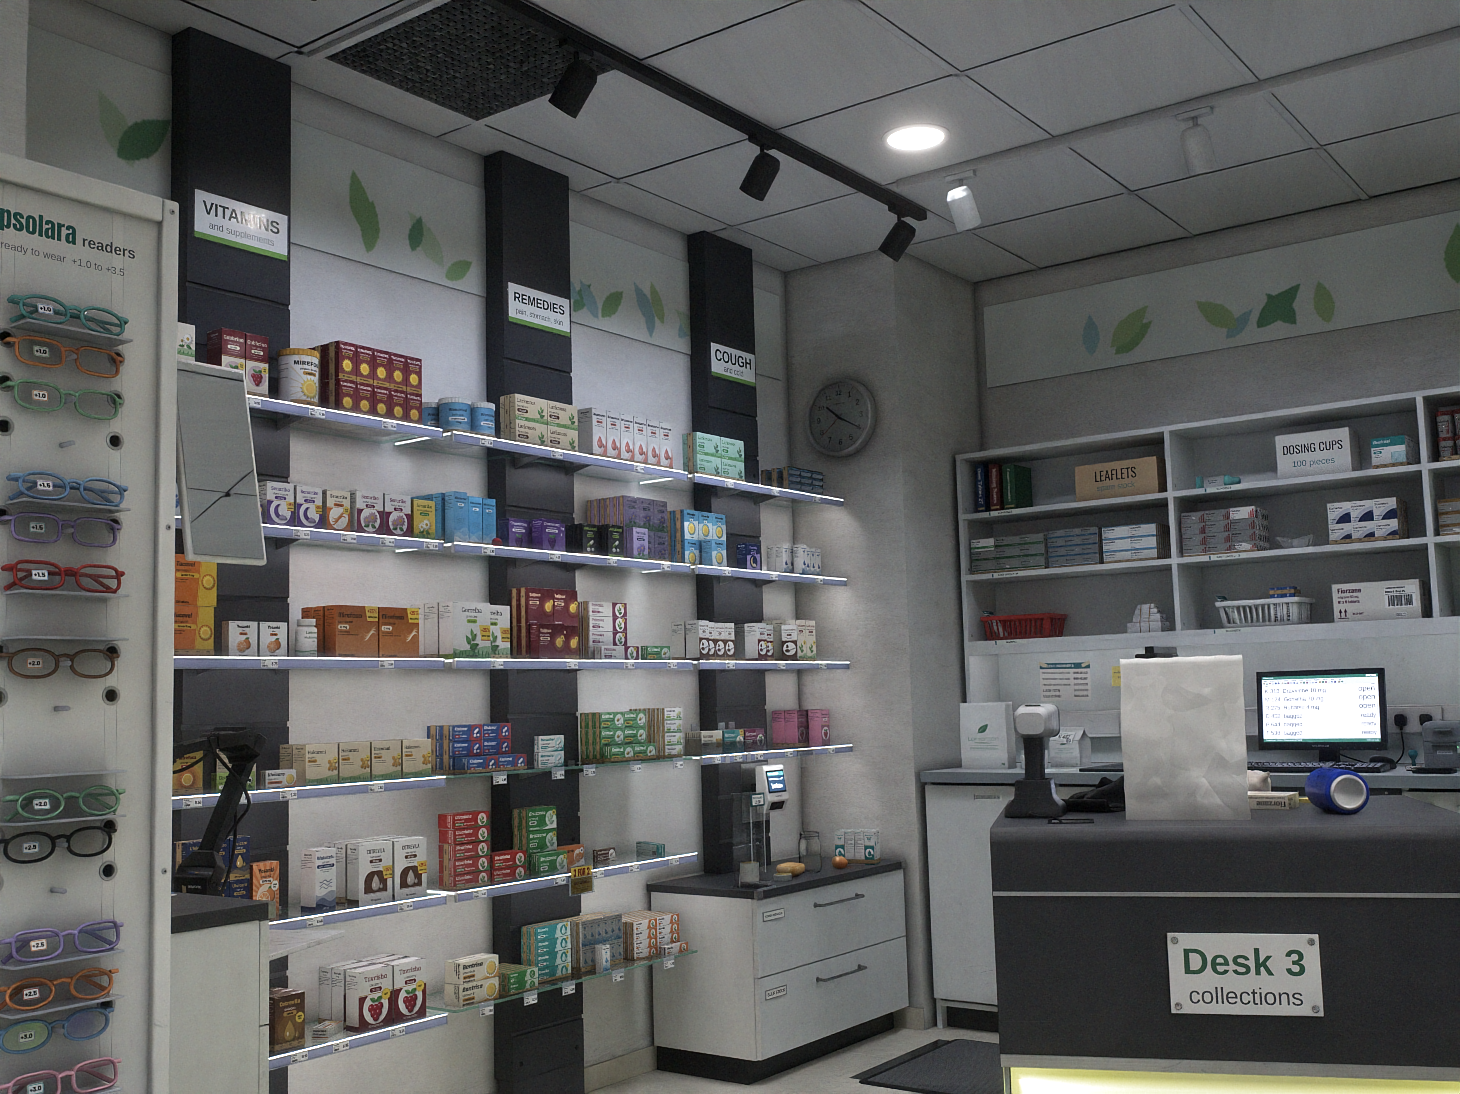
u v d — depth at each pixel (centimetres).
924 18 365.6
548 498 447.0
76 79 340.8
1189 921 203.2
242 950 225.0
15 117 201.8
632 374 497.4
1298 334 521.7
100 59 346.2
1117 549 532.7
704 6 356.2
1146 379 555.4
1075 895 207.1
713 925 462.9
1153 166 473.9
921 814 530.7
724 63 388.2
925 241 547.5
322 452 389.5
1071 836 208.3
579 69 362.1
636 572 490.2
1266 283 529.8
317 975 374.1
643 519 466.4
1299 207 518.5
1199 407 542.3
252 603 358.7
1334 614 485.1
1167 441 520.8
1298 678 493.9
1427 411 475.7
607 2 352.8
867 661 544.1
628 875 473.9
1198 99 419.0
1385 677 495.4
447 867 386.6
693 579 515.0
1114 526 534.8
